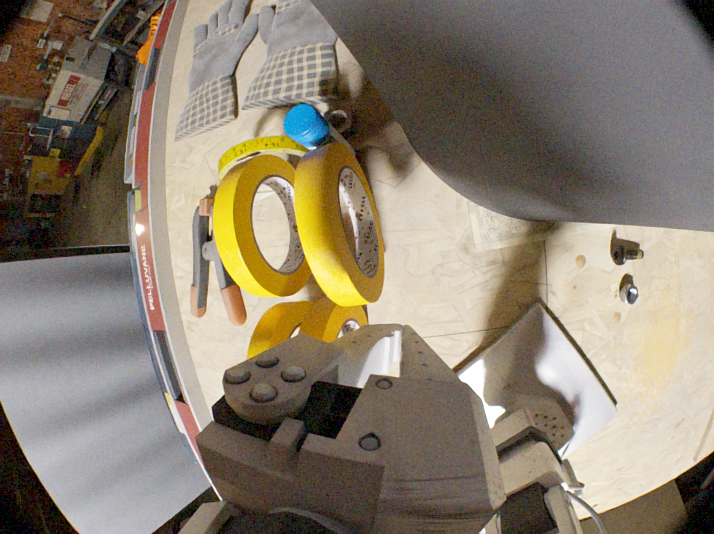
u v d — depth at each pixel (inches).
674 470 4.32
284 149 7.33
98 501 10.81
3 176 70.13
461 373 8.57
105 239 87.05
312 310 7.07
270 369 2.46
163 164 13.14
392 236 9.37
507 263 8.16
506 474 4.69
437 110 2.63
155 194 12.63
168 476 20.35
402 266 9.35
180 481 21.32
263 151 7.11
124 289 23.77
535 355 7.63
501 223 7.94
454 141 3.30
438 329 9.12
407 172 8.98
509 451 5.45
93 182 92.34
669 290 5.68
